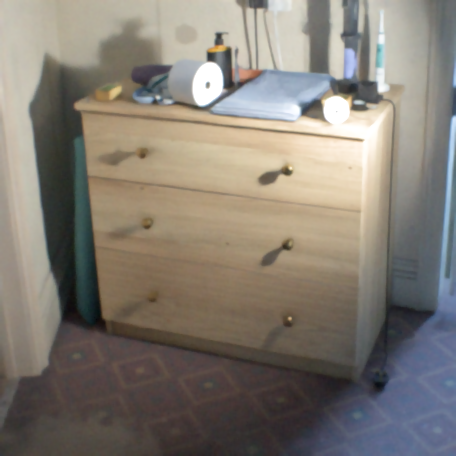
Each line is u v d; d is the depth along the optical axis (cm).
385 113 232.5
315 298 237.5
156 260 250.8
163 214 244.0
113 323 269.8
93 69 296.1
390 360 257.3
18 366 245.6
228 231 238.8
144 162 239.7
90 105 237.2
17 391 239.8
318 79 254.5
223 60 248.2
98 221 252.7
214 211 237.9
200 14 275.3
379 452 216.2
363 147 216.4
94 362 255.1
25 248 235.8
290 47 269.3
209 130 229.1
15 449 215.1
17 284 235.5
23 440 218.8
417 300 284.7
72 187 317.3
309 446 218.6
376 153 232.7
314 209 227.4
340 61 265.6
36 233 256.6
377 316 265.0
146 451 215.9
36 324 245.2
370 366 254.2
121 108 234.2
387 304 264.0
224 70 249.5
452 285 283.3
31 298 241.7
